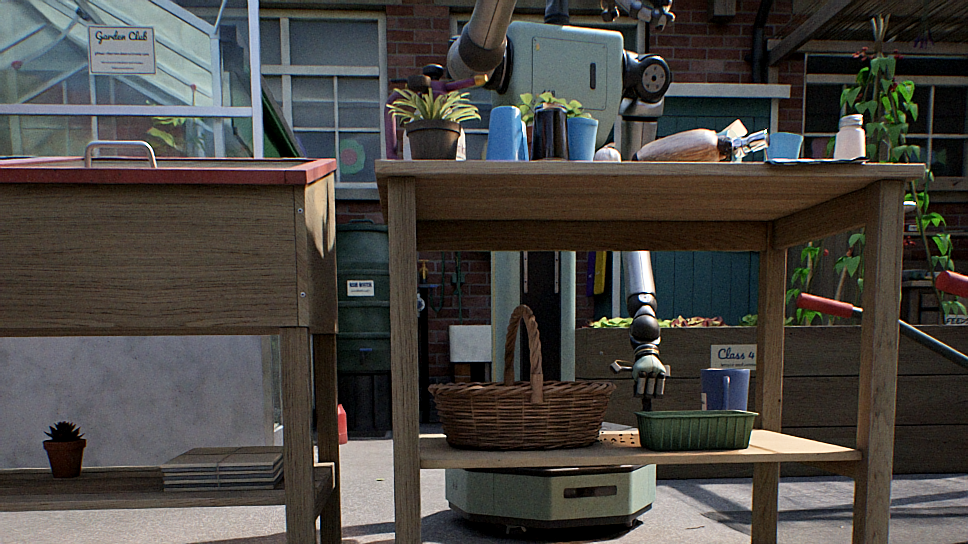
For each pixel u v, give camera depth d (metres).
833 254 4.255
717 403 1.727
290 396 1.352
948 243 3.067
